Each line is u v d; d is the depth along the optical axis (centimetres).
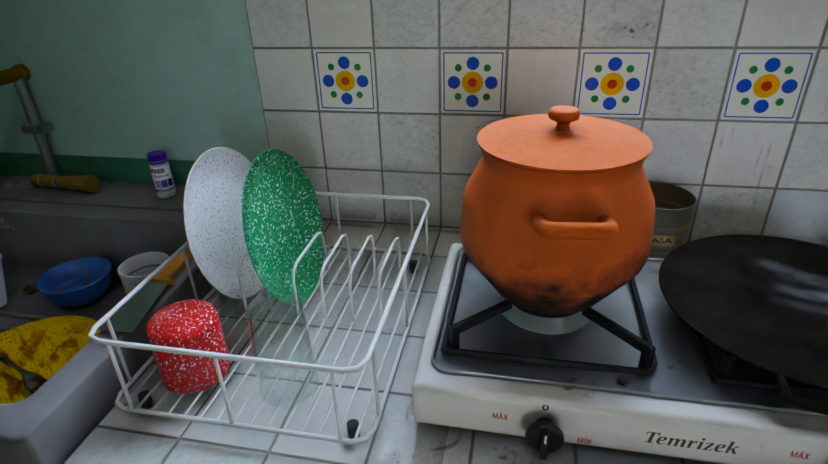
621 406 54.1
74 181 107.3
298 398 63.0
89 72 103.4
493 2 82.5
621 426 54.4
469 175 96.8
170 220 96.6
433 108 92.3
